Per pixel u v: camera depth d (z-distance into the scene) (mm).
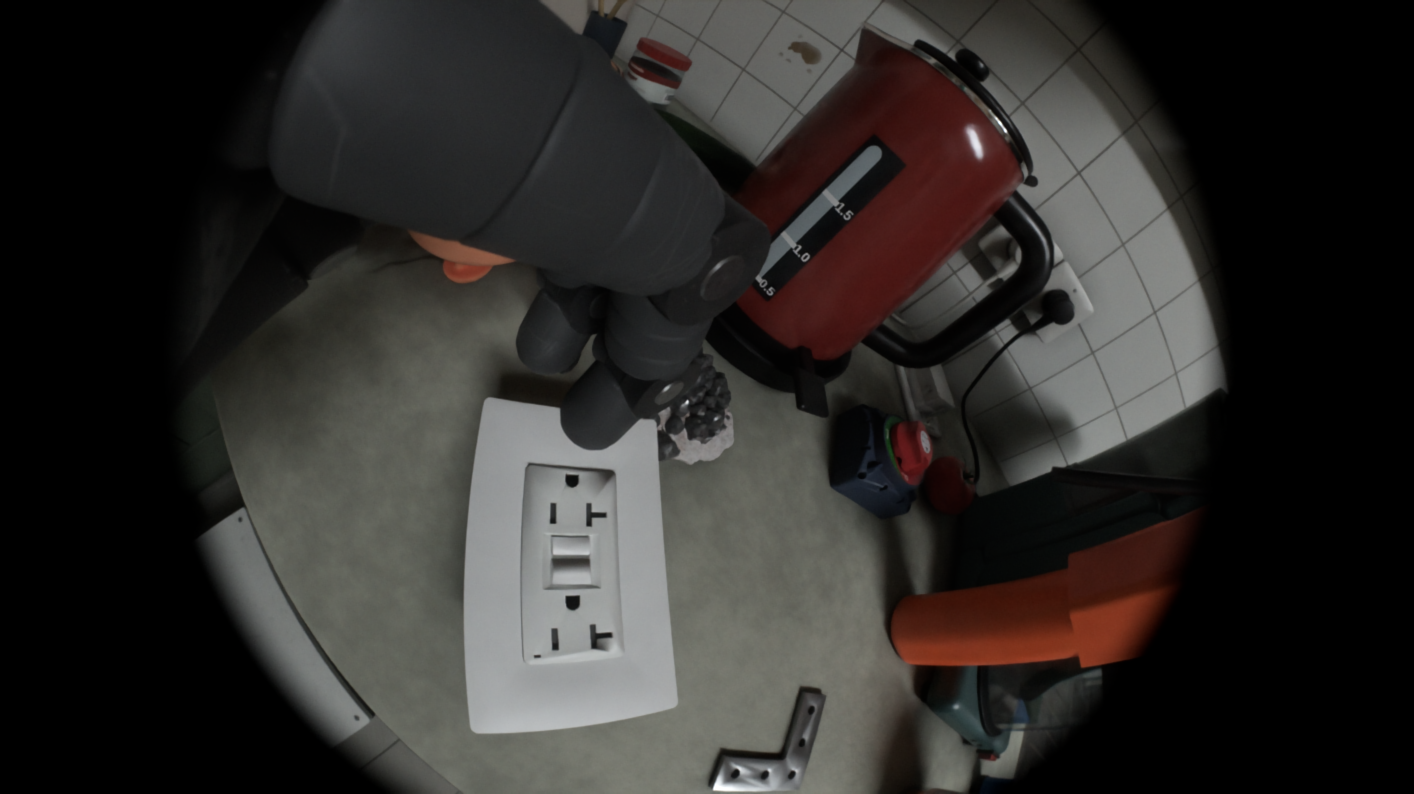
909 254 165
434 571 99
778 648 148
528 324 83
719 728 112
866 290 186
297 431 90
